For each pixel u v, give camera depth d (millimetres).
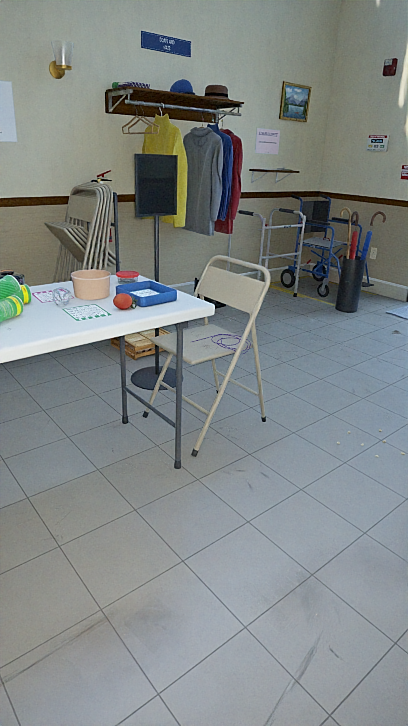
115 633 1283
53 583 1426
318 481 1940
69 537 1603
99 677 1168
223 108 3788
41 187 3195
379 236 4622
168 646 1254
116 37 3159
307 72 4370
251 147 4253
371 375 2931
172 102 3580
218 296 2176
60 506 1743
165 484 1887
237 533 1653
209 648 1254
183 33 3456
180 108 3334
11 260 3236
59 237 3141
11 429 2210
